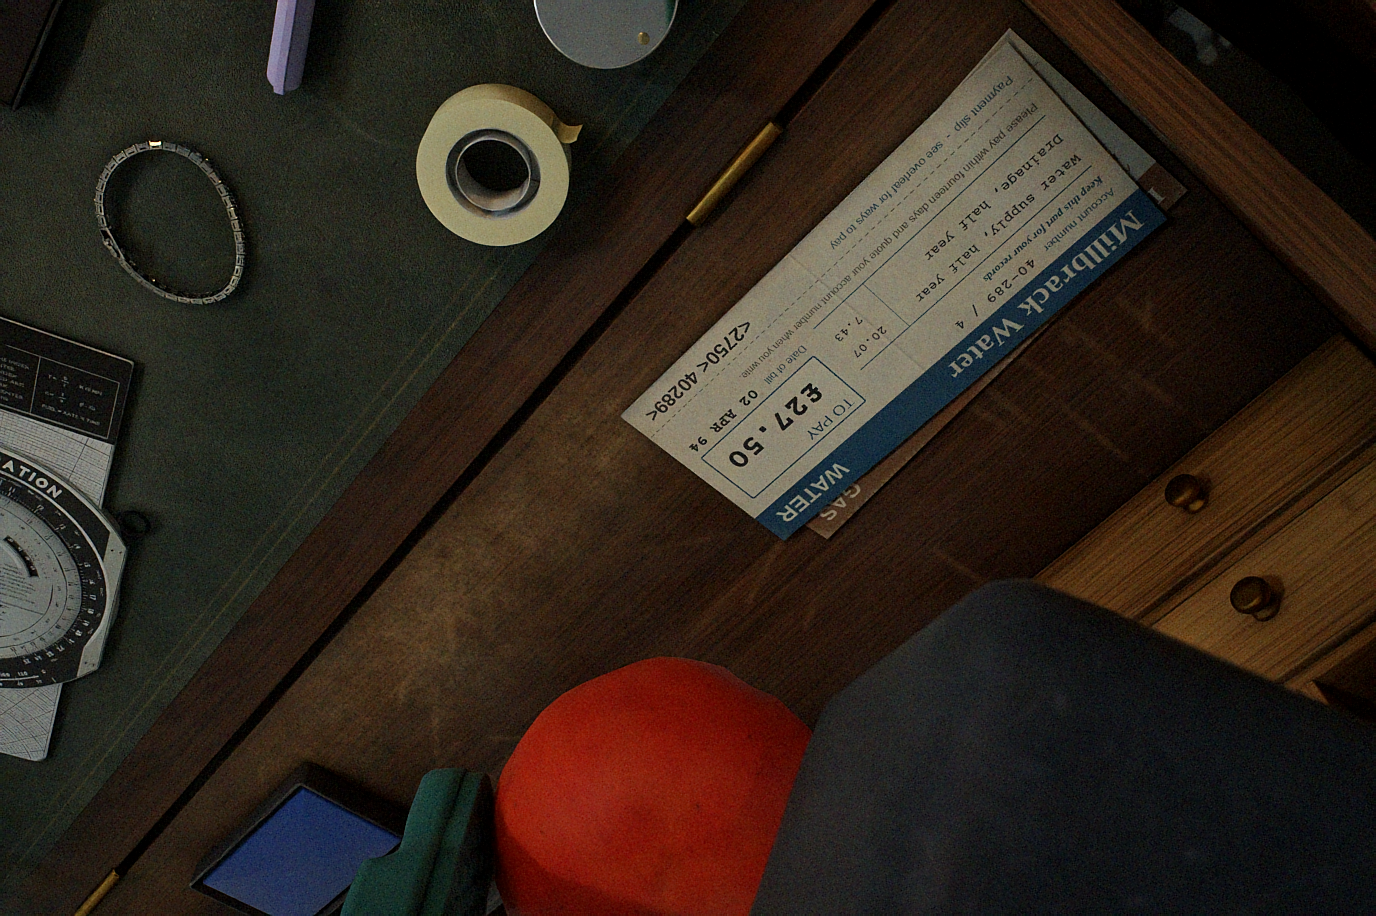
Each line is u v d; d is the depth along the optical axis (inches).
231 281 18.66
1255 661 17.61
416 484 21.04
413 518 21.43
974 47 17.21
